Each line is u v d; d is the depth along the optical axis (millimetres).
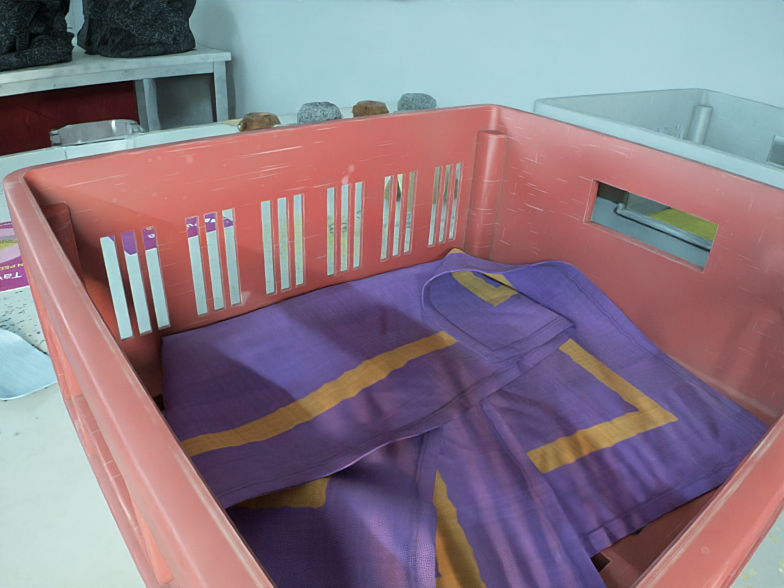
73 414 276
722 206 315
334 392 314
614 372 352
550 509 252
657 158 338
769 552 251
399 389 321
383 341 356
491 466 276
